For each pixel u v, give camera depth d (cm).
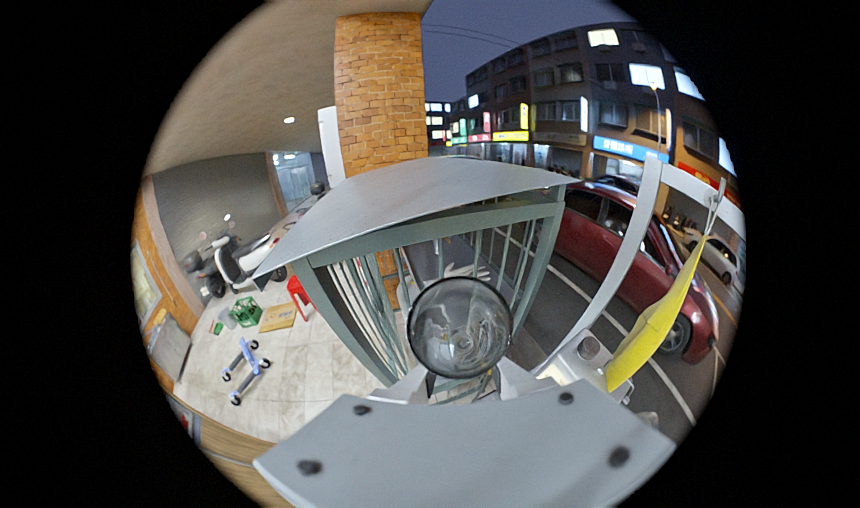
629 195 149.0
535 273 40.8
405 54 64.9
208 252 171.4
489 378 59.9
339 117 77.0
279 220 536.8
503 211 25.8
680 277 7.7
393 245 22.3
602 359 17.6
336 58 51.8
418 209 19.7
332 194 47.8
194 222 124.0
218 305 149.7
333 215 25.4
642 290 117.5
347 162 94.4
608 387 13.4
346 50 50.5
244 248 152.5
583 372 17.1
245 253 154.0
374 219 19.5
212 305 145.5
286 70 81.1
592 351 17.6
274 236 391.3
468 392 94.0
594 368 16.9
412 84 79.8
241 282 166.5
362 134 88.5
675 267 77.5
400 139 98.7
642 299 117.4
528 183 23.8
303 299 170.1
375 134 91.5
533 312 180.7
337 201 35.0
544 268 39.5
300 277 19.4
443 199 21.4
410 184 33.0
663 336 8.1
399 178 42.7
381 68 67.0
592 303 25.6
